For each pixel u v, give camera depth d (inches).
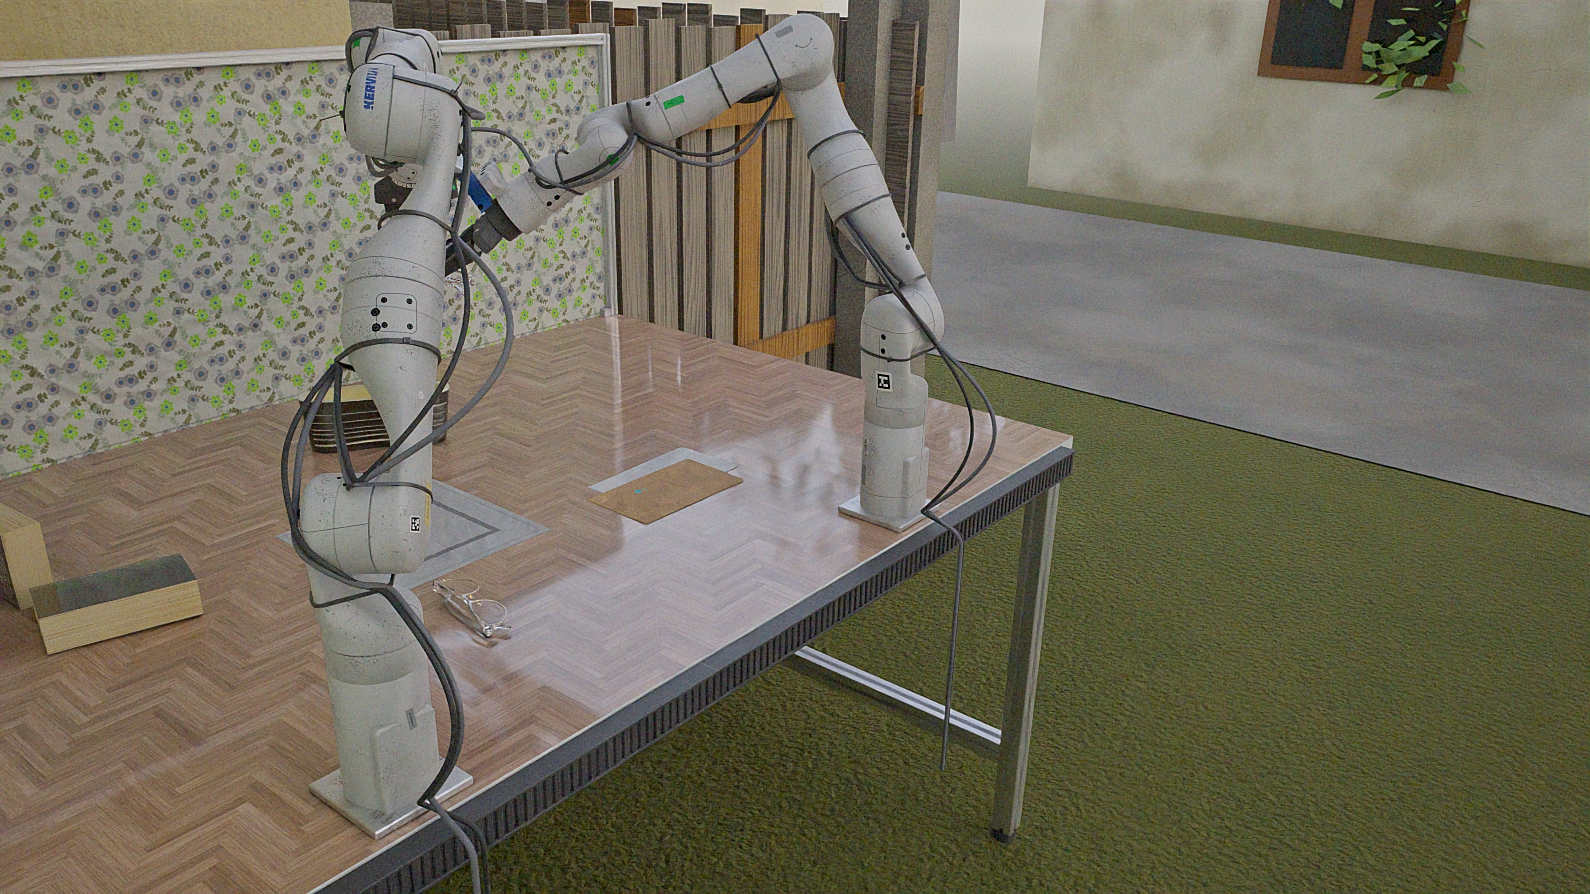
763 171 138.59
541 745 51.61
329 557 42.96
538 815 50.09
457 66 93.29
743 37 129.91
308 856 45.06
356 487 43.18
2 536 59.36
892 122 144.62
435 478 77.01
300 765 50.00
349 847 45.56
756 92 71.17
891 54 142.12
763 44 68.63
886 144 145.99
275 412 87.08
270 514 71.68
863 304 151.26
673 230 129.09
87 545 67.54
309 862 44.77
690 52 124.42
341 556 42.94
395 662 45.01
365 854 45.23
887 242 69.53
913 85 141.82
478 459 80.00
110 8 75.27
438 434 42.89
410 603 45.77
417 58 54.49
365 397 81.85
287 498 43.00
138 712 53.16
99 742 51.13
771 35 68.67
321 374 90.89
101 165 75.34
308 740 51.57
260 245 84.65
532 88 99.28
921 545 70.11
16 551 60.08
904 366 68.41
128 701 53.90
